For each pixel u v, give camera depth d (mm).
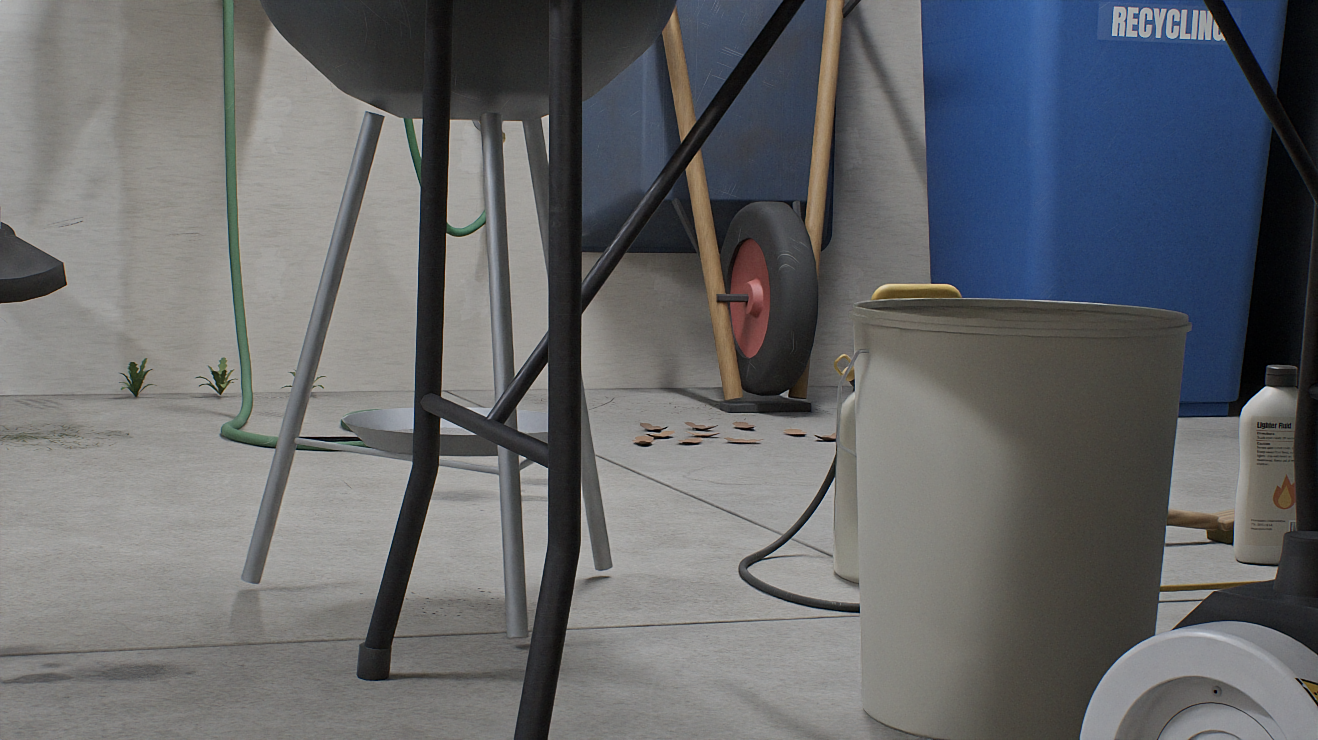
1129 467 1948
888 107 4970
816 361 4973
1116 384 1927
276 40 4530
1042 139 4366
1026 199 4410
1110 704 1516
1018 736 1957
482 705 2068
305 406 2535
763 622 2464
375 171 4619
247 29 4510
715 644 2348
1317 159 4676
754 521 3142
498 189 2362
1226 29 2112
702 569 2767
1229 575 2814
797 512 3224
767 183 4622
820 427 4231
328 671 2186
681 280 4854
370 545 2876
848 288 4980
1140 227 4440
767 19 4591
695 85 4554
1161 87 4408
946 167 4745
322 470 3521
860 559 2061
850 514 2697
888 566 2001
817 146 4535
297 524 3019
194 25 4476
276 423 4091
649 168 4538
